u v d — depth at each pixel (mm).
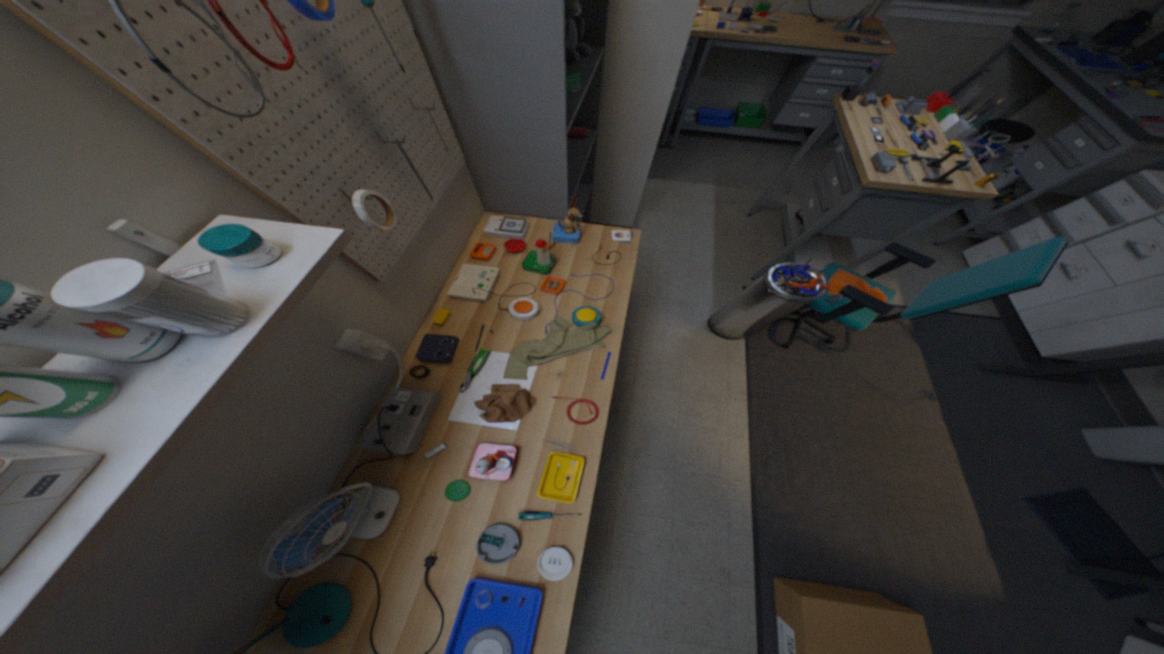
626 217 2014
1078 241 1653
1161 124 1429
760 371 1717
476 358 888
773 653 1161
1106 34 1857
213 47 359
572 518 719
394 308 813
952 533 1368
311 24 453
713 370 1712
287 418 582
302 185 493
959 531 1372
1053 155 1708
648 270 2045
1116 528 1392
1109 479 1498
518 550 686
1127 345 1449
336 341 653
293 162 472
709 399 1630
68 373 269
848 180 1321
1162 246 1401
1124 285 1479
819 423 1587
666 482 1432
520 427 815
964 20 2011
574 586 659
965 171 1235
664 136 2615
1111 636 1214
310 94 474
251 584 588
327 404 668
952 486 1461
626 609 1209
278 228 398
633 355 1741
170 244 369
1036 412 1651
